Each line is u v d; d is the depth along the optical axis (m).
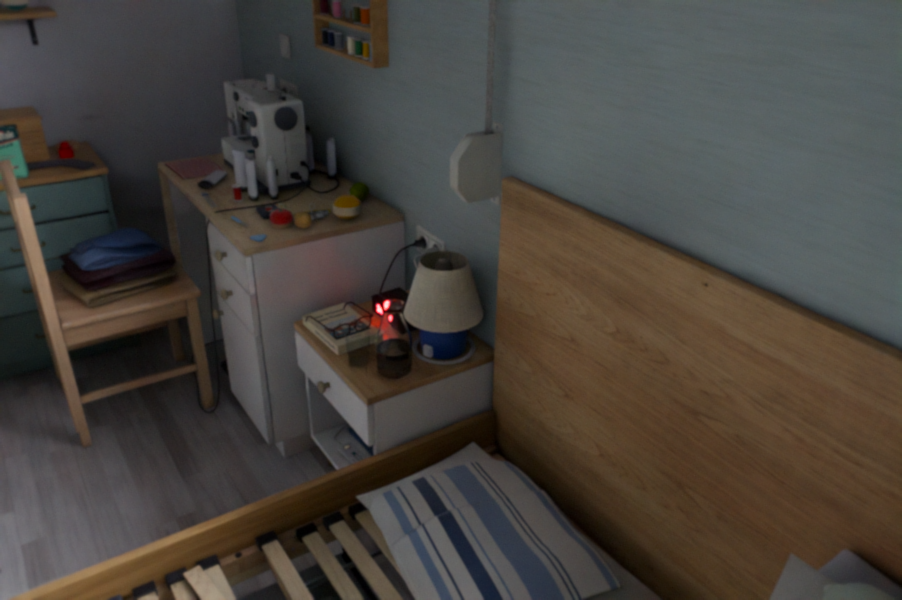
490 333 2.035
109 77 2.915
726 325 1.299
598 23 1.428
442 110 1.960
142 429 2.533
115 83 2.935
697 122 1.293
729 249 1.303
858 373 1.113
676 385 1.436
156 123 3.079
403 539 1.615
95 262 2.313
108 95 2.939
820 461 1.207
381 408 1.853
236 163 2.389
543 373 1.800
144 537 2.103
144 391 2.729
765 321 1.229
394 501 1.710
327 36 2.362
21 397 2.687
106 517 2.169
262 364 2.207
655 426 1.515
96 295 2.331
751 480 1.338
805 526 1.264
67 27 2.772
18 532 2.114
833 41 1.063
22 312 2.881
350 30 2.280
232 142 2.592
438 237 2.143
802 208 1.167
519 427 1.953
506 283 1.838
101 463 2.377
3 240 2.566
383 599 1.570
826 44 1.072
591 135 1.519
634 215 1.473
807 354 1.178
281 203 2.339
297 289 2.169
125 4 2.846
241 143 2.583
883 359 1.075
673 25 1.285
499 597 1.438
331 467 2.373
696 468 1.446
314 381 2.120
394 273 2.340
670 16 1.285
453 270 1.858
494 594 1.444
